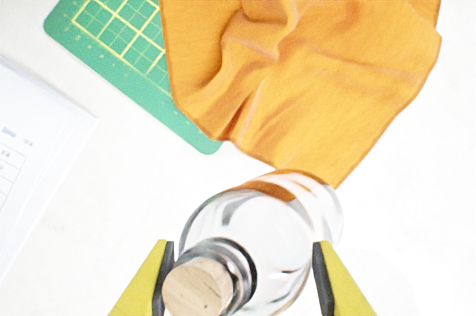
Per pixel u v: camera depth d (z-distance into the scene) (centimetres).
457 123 49.2
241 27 46.2
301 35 48.8
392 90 47.7
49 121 44.4
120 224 49.2
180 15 48.8
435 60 48.5
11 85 44.4
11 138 44.4
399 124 49.2
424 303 49.3
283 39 48.7
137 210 49.2
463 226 49.3
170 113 48.9
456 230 49.3
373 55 48.2
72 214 49.2
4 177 44.4
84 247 49.2
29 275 49.2
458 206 49.3
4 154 44.4
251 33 45.8
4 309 49.2
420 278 49.3
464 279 49.3
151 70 48.9
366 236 49.3
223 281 14.0
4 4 49.1
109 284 49.2
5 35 49.1
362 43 47.9
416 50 47.7
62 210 49.2
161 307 14.1
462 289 49.3
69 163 46.7
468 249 49.3
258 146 48.6
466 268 49.3
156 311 13.9
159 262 15.4
